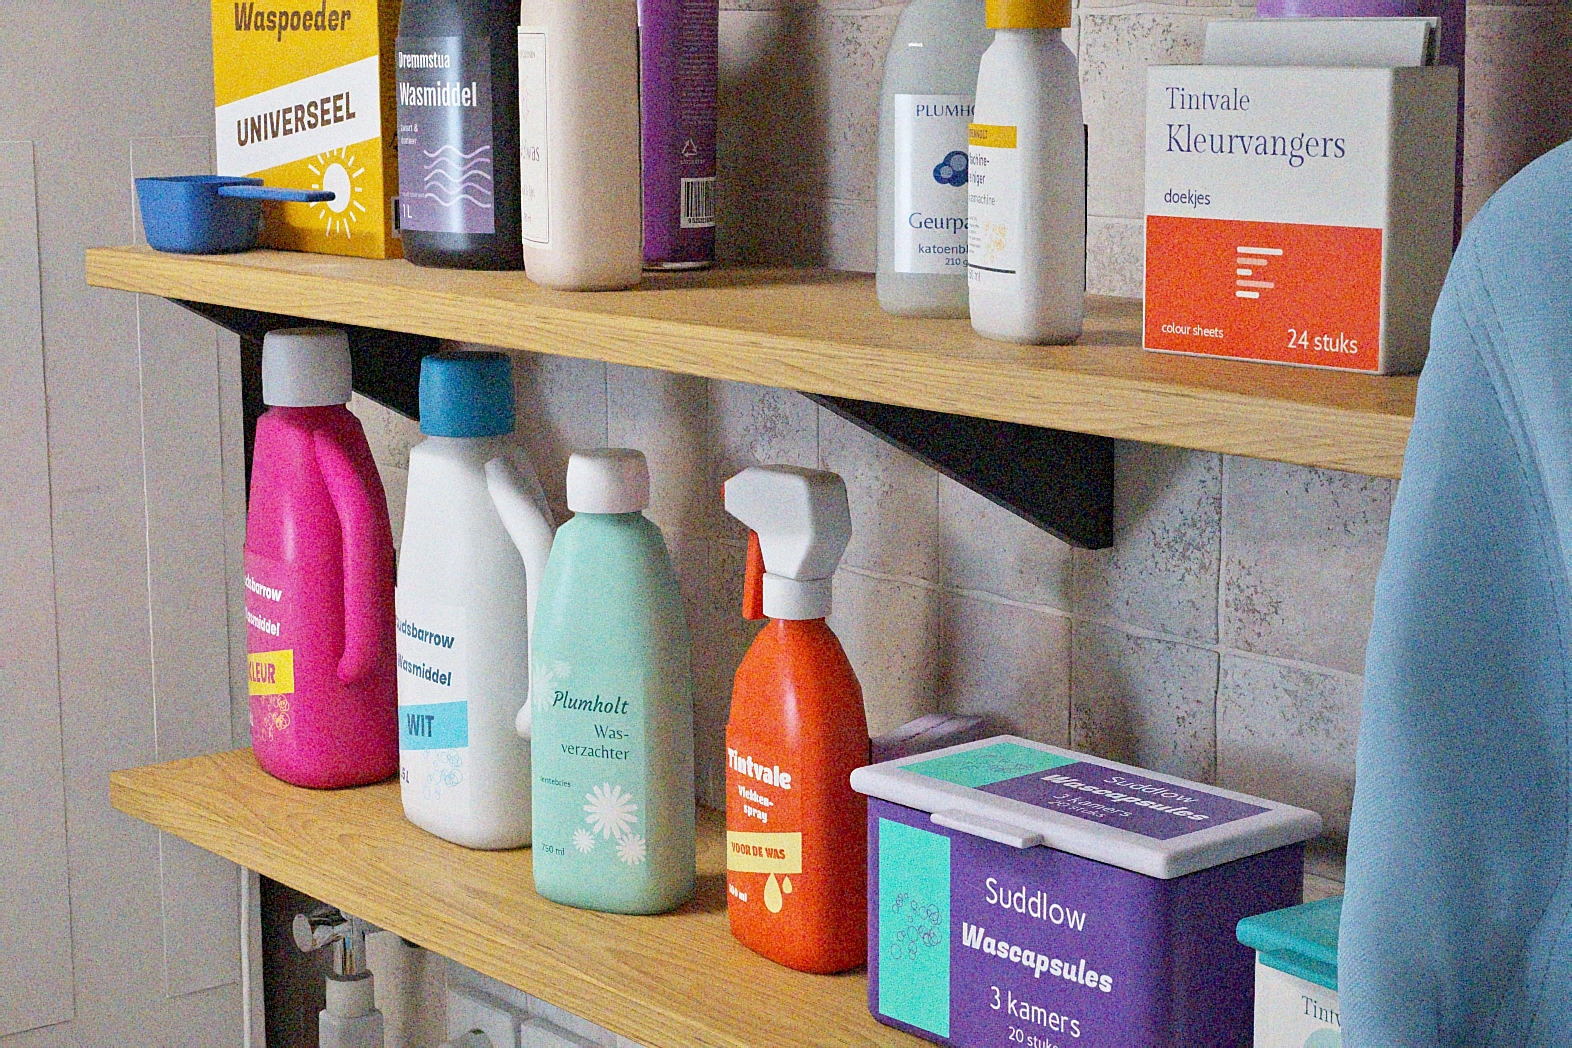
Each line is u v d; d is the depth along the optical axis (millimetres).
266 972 2295
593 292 1518
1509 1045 738
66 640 2000
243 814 1793
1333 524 1392
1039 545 1552
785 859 1480
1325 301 1159
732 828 1520
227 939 2109
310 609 1824
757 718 1490
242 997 2125
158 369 2016
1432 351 720
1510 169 1290
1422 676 721
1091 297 1477
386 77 1716
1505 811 720
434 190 1652
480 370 1702
